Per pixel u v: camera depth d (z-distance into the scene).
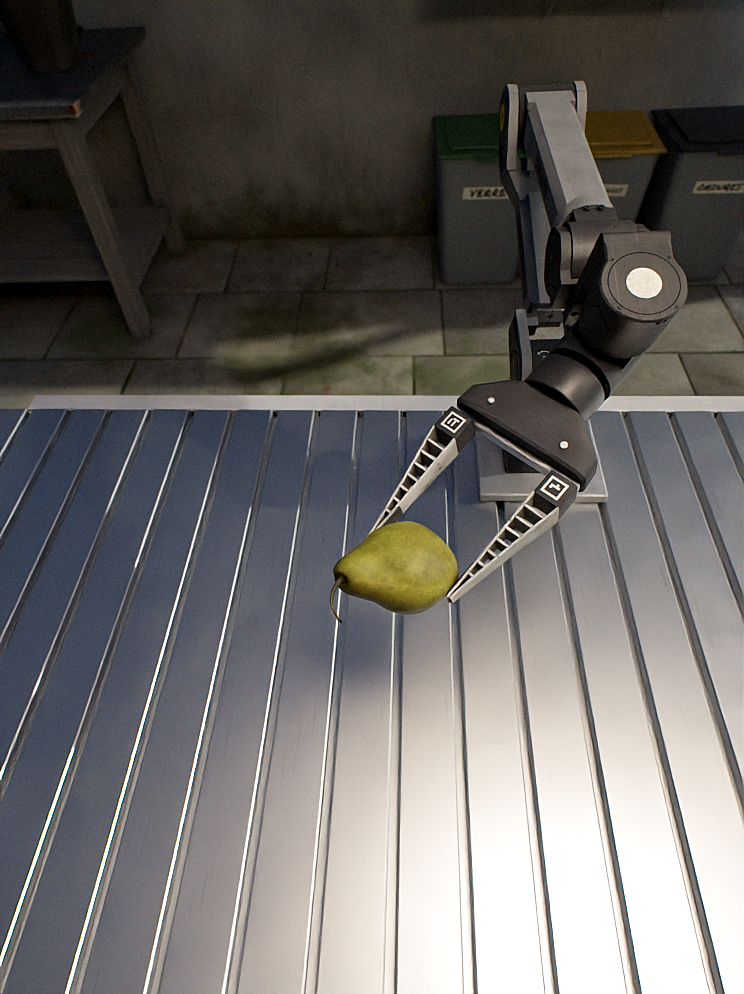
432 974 0.452
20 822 0.528
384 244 2.659
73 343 2.307
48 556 0.703
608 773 0.533
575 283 0.505
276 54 2.207
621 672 0.589
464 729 0.563
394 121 2.356
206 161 2.493
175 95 2.318
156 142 2.361
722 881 0.480
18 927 0.488
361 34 2.153
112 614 0.652
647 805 0.516
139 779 0.546
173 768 0.551
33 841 0.519
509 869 0.491
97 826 0.524
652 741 0.560
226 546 0.702
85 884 0.497
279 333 2.291
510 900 0.478
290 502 0.738
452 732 0.560
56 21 1.771
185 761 0.554
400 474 0.775
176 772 0.549
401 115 2.339
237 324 2.338
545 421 0.477
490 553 0.453
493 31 2.132
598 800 0.531
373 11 2.103
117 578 0.681
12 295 2.535
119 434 0.825
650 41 2.136
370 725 0.568
